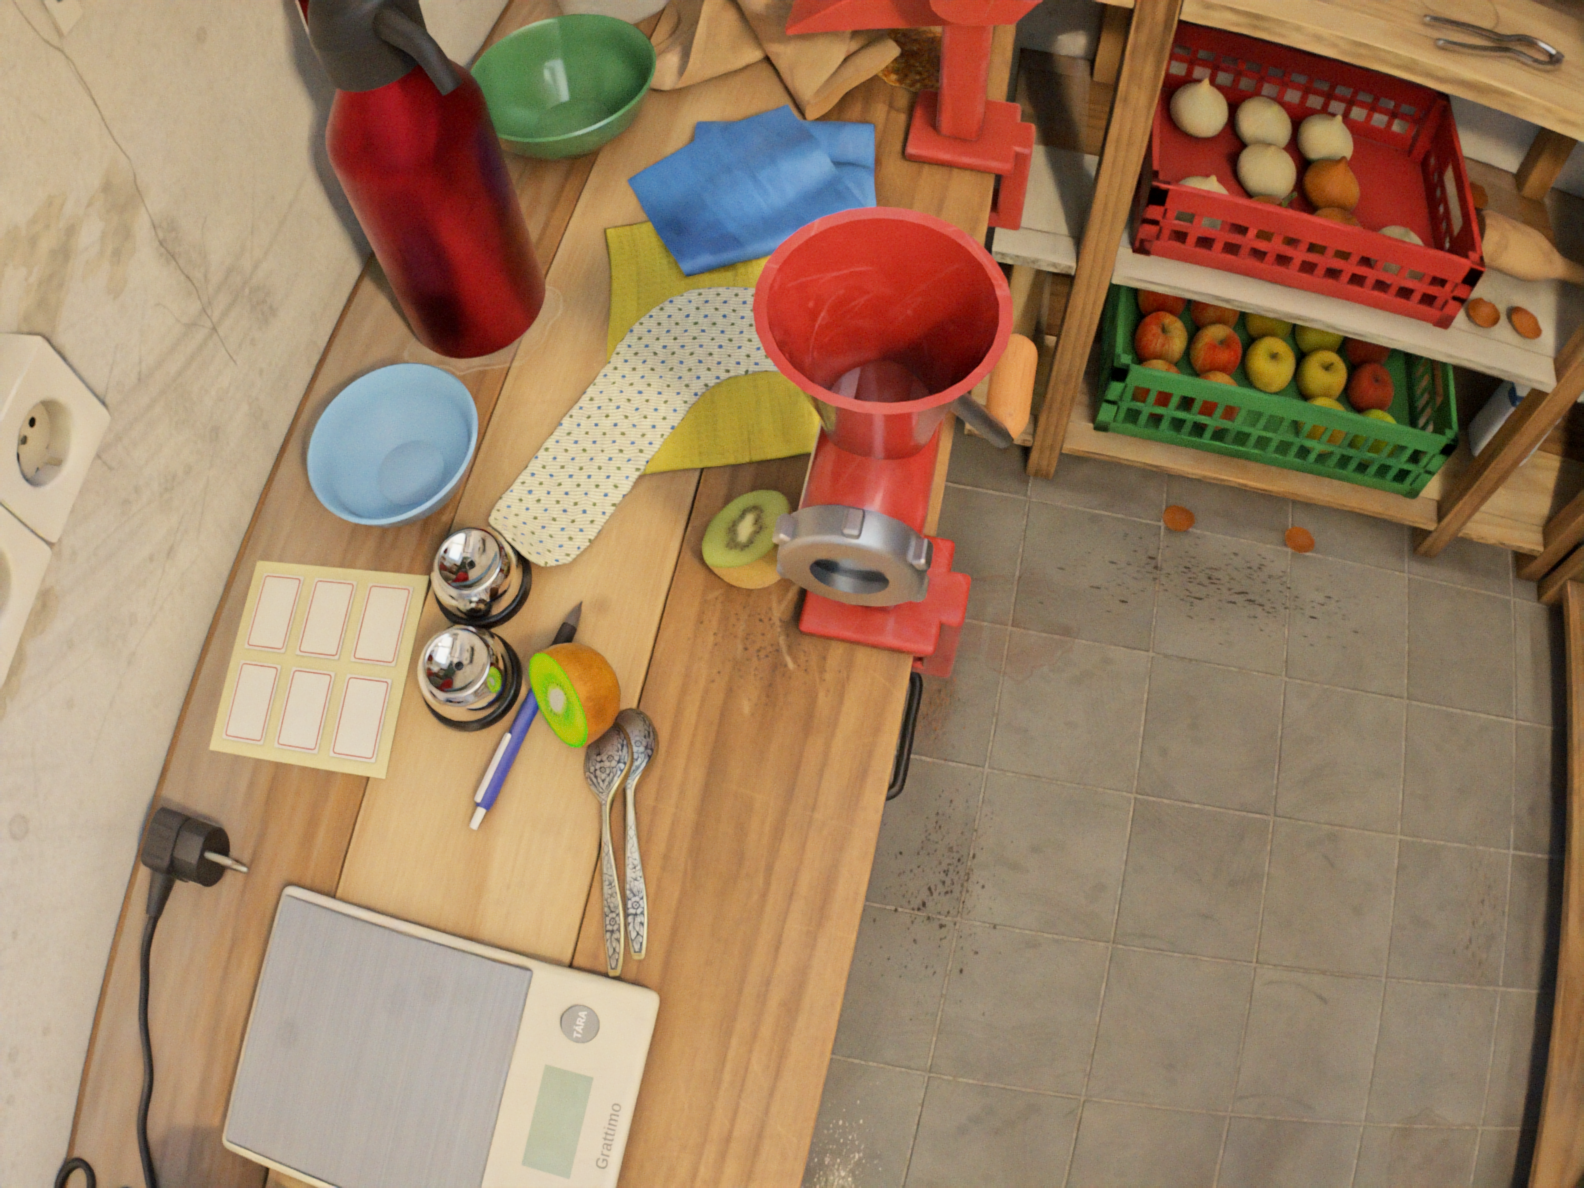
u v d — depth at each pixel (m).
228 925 0.603
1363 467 1.546
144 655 0.619
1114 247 1.200
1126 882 1.444
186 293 0.595
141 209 0.535
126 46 0.481
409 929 0.585
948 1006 1.396
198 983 0.590
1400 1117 1.283
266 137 0.632
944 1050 1.374
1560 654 1.522
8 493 0.433
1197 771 1.496
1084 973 1.402
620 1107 0.544
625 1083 0.549
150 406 0.585
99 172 0.492
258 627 0.675
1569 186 1.280
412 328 0.759
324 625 0.673
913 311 0.474
